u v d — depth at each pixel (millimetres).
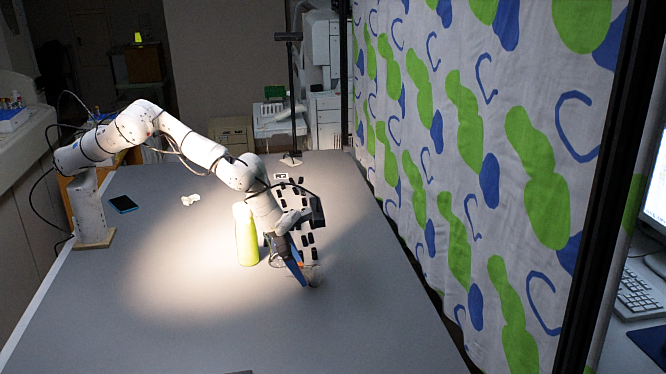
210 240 1701
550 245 804
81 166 1499
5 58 3615
